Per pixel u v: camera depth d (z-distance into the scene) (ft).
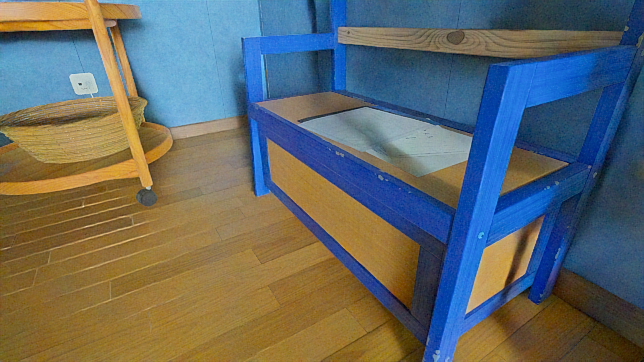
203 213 3.157
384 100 3.140
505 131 1.069
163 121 4.986
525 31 1.758
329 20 3.568
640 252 1.730
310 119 2.435
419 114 2.524
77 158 3.252
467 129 2.172
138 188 3.664
